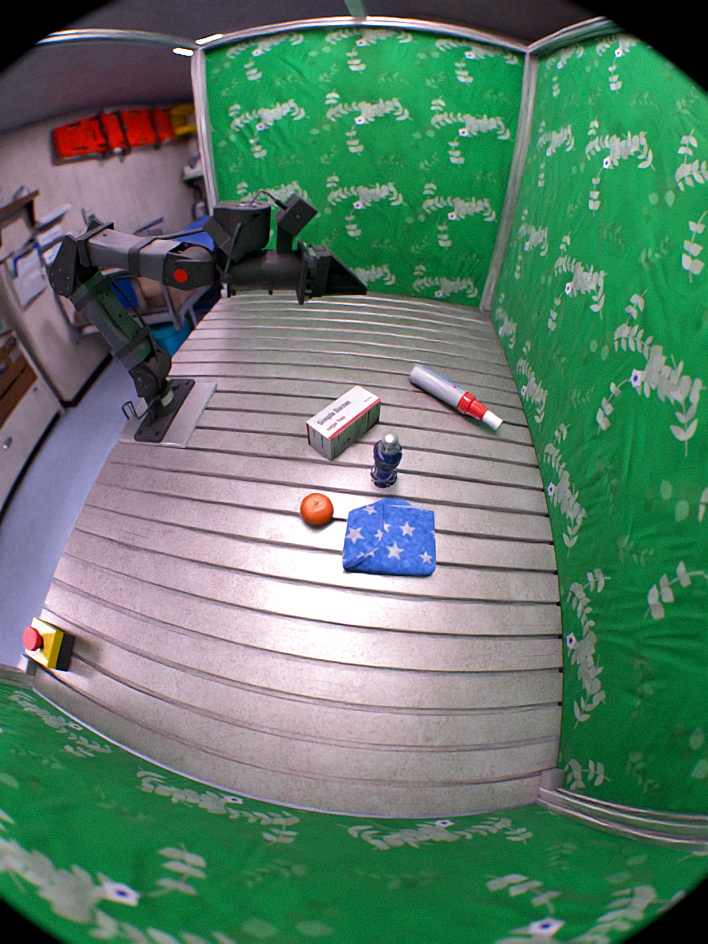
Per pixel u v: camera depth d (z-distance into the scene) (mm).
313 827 244
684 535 215
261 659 413
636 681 229
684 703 145
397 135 527
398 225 770
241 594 464
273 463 593
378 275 924
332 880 137
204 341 825
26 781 107
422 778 318
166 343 1752
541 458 586
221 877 113
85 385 1949
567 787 252
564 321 484
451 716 366
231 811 245
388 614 450
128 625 424
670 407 244
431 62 300
